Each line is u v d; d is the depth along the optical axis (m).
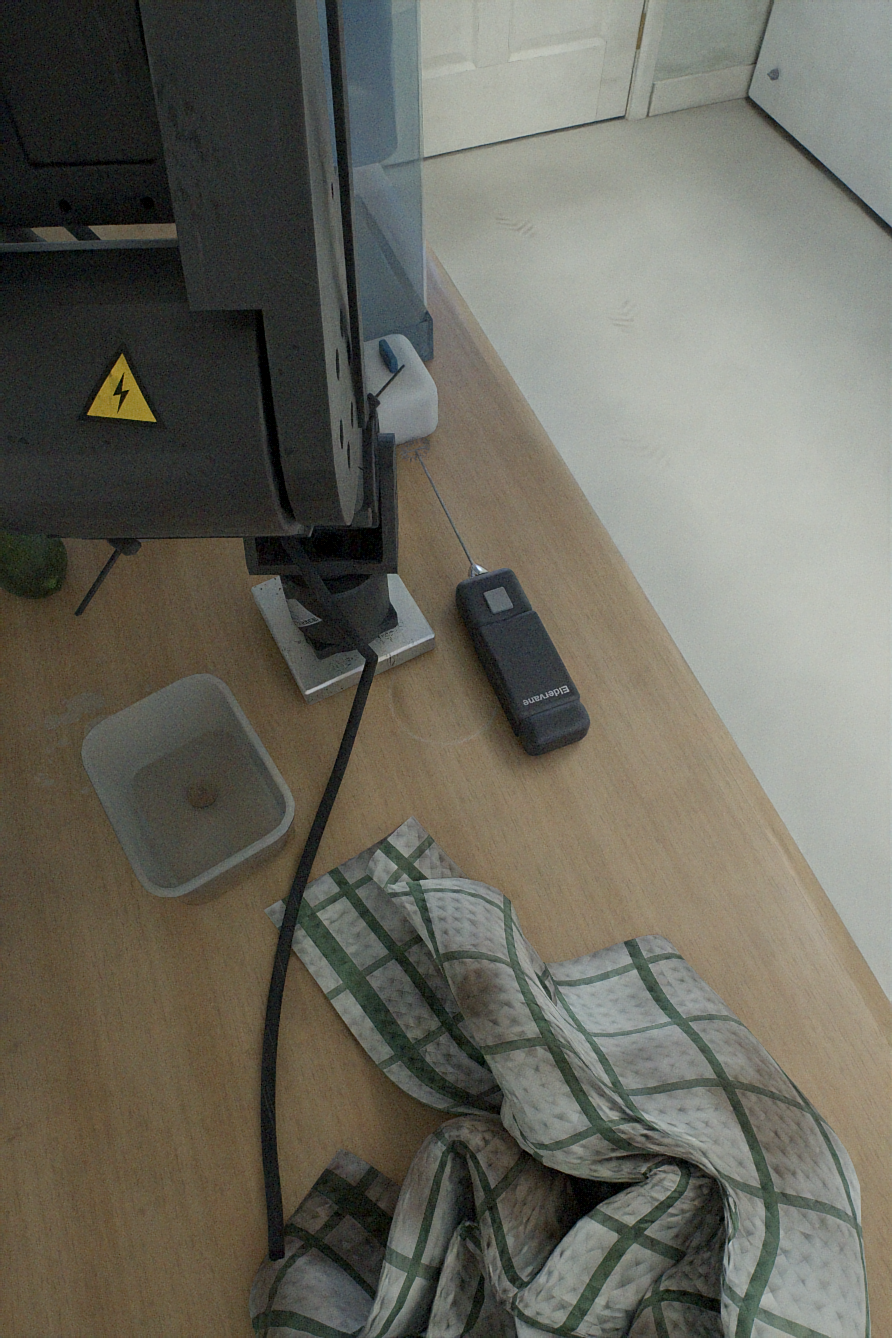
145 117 0.142
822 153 2.299
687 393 1.908
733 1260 0.293
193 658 0.522
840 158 2.246
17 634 0.531
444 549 0.561
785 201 2.274
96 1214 0.378
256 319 0.147
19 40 0.132
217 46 0.118
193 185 0.129
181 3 0.115
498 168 2.353
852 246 2.176
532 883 0.452
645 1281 0.318
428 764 0.486
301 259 0.135
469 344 0.659
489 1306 0.339
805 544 1.697
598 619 0.533
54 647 0.526
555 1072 0.336
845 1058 0.408
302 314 0.141
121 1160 0.389
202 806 0.469
